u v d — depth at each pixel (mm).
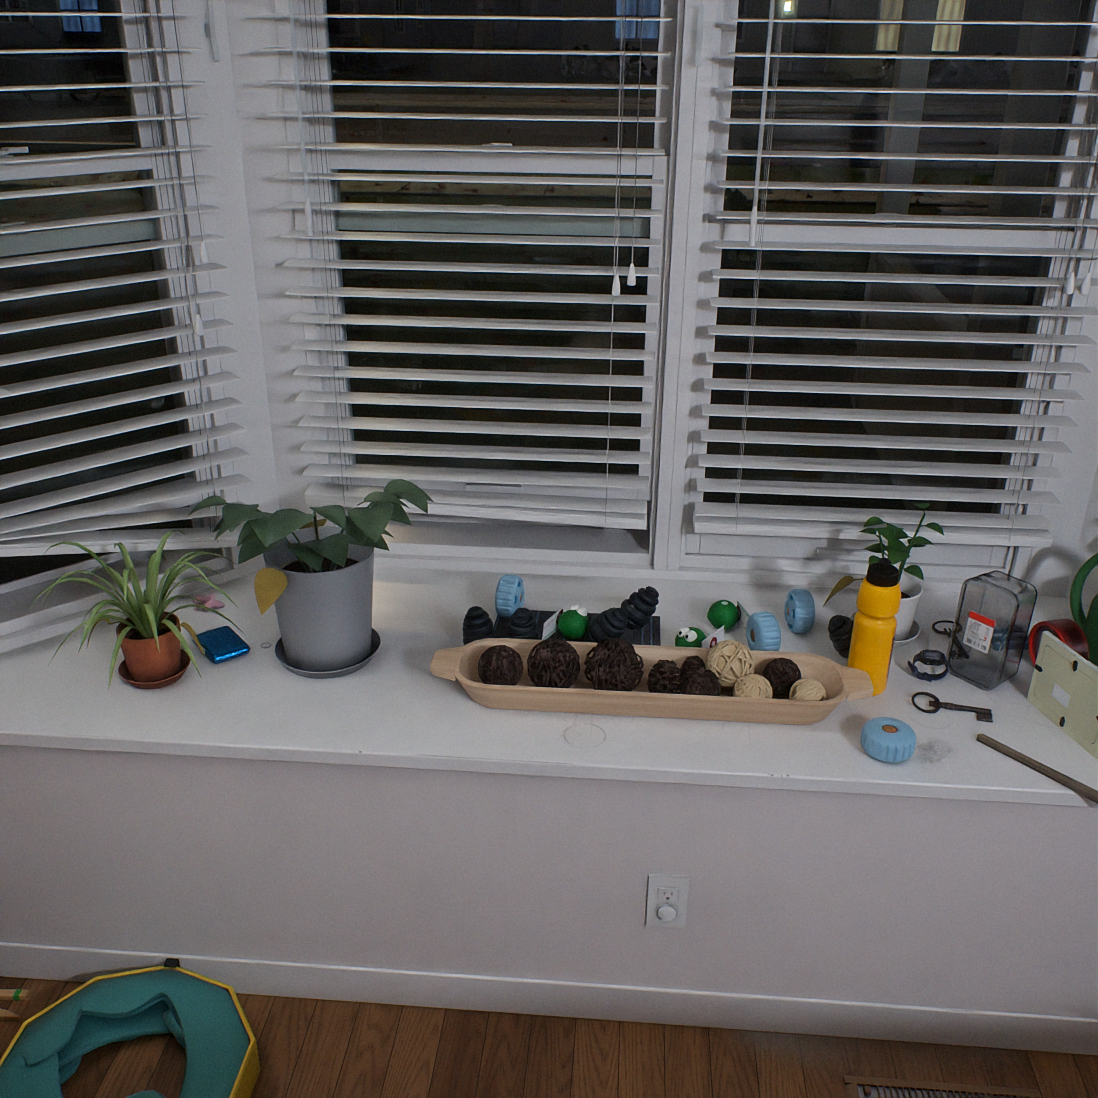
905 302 2114
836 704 1889
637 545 2459
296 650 2036
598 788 1865
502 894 1985
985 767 1824
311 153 2113
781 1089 1961
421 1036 2055
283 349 2263
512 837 1926
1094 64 1980
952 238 2092
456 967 2073
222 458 2235
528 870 1956
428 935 2043
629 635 2193
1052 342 2070
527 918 2005
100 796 1961
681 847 1906
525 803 1891
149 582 2028
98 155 1874
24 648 2136
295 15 1926
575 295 2140
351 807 1926
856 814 1845
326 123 2130
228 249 2148
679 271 2130
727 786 1818
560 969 2054
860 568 2395
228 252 2150
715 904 1955
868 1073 1992
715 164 2094
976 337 2093
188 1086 1906
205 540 2255
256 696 1994
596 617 2135
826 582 2394
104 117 1901
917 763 1832
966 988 1994
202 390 2231
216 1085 1888
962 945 1951
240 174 2113
